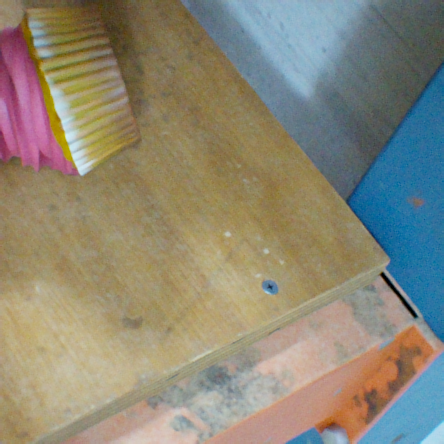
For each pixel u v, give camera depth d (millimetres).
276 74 843
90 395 456
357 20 768
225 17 863
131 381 465
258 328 499
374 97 779
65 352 463
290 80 834
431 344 547
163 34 575
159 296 491
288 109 845
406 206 539
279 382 509
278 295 510
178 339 482
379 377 580
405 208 539
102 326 475
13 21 549
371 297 550
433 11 719
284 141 561
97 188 511
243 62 865
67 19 469
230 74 574
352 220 547
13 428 439
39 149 473
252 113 564
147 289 491
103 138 471
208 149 543
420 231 537
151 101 549
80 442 465
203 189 530
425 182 525
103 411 461
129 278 491
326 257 530
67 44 460
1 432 436
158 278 496
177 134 543
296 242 530
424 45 733
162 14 582
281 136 562
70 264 486
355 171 815
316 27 797
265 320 501
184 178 530
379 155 541
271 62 842
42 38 460
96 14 470
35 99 459
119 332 476
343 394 579
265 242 524
